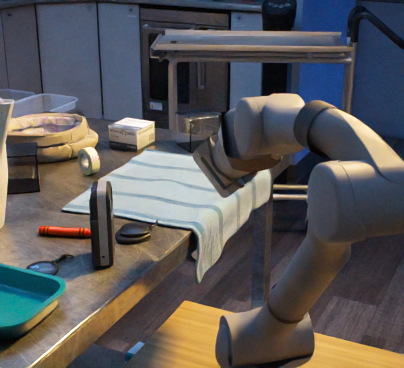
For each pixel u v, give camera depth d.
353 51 2.730
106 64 4.497
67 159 1.510
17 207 1.272
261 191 1.438
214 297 2.713
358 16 2.669
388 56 4.450
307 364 0.991
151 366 0.985
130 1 4.242
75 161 1.505
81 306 0.956
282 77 3.432
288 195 2.970
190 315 1.109
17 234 1.167
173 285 2.798
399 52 4.411
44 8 4.283
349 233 0.553
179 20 4.149
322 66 3.979
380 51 4.462
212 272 2.900
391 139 4.586
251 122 0.746
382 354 1.014
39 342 0.877
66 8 4.326
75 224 1.204
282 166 1.568
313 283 0.678
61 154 1.488
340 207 0.542
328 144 0.618
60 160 1.499
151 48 2.715
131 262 1.076
